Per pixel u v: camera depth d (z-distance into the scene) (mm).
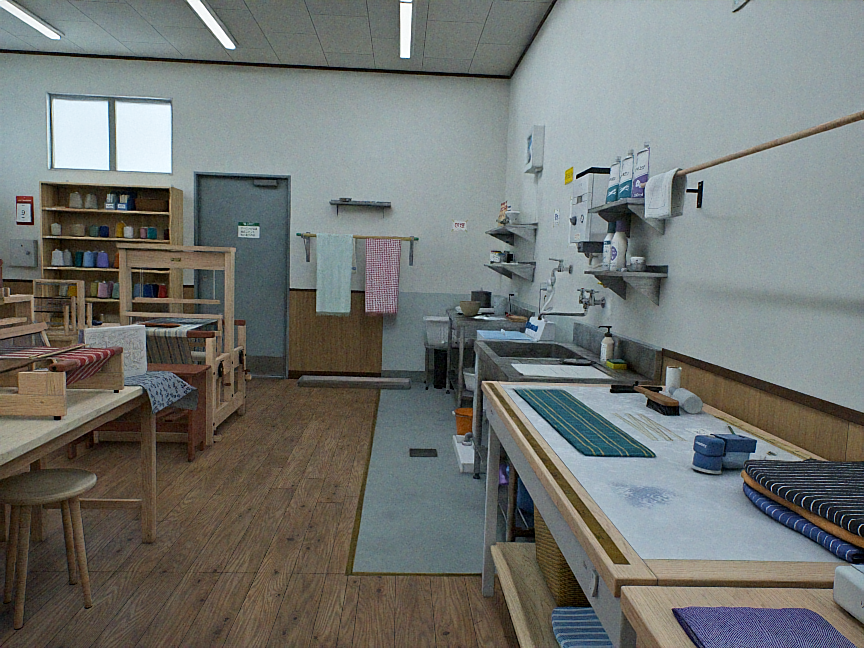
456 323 4951
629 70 2995
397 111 6406
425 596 2387
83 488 2173
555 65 4490
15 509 2210
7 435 1758
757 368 1854
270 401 5543
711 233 2153
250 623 2173
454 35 5344
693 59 2330
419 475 3744
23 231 6354
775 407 1761
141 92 6277
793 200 1709
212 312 6582
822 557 987
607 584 928
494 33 5267
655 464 1429
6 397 1918
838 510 1000
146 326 4216
